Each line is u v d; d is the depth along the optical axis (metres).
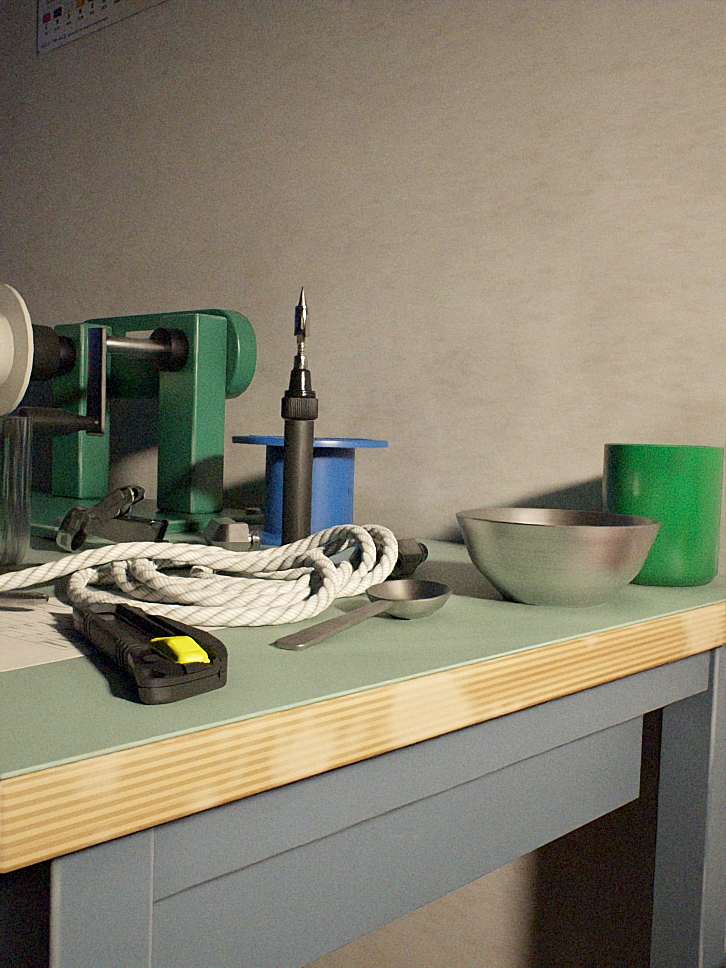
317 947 0.483
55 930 0.331
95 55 1.312
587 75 0.830
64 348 1.110
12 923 0.348
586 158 0.833
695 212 0.771
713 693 0.697
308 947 0.479
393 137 0.973
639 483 0.692
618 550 0.578
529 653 0.488
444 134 0.931
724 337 0.758
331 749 0.391
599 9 0.822
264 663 0.437
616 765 0.687
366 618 0.511
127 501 0.754
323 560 0.581
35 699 0.370
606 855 0.834
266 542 0.859
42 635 0.477
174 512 1.003
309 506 0.765
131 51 1.259
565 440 0.852
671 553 0.687
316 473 0.879
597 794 0.670
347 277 1.018
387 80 0.977
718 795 0.710
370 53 0.991
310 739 0.382
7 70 1.466
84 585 0.586
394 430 0.980
